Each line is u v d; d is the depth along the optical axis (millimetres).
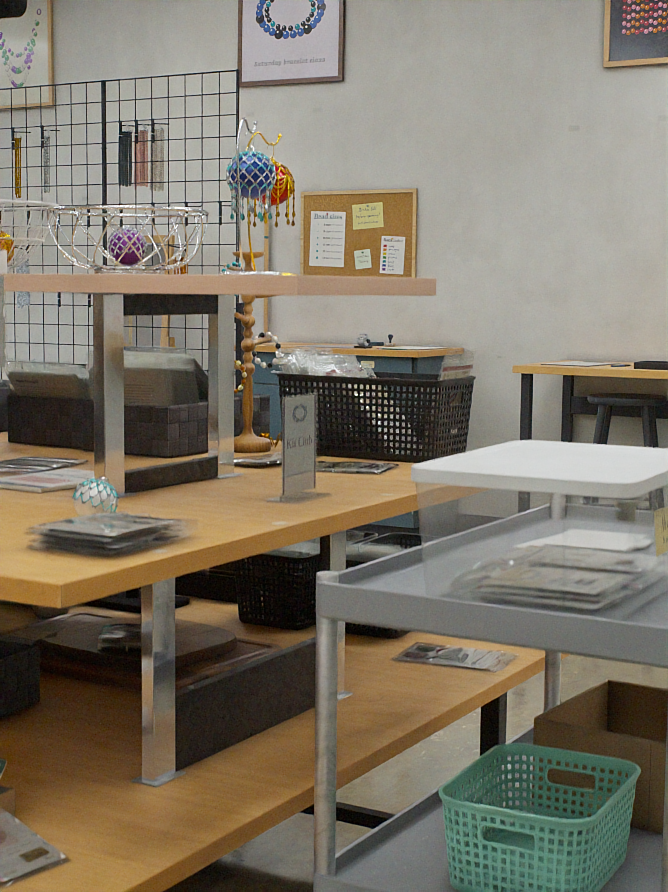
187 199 7603
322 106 7140
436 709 2339
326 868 1646
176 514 1962
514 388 6755
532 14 6545
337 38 7045
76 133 7939
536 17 6537
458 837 1636
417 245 6944
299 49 7159
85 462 2503
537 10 6532
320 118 7152
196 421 2655
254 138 7358
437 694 2426
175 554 1670
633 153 6366
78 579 1523
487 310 6789
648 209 6355
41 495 2126
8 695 2280
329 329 7235
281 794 1940
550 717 1959
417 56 6854
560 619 1465
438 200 6866
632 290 6425
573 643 1460
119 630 2589
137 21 7662
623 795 1690
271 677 2221
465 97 6748
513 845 1784
